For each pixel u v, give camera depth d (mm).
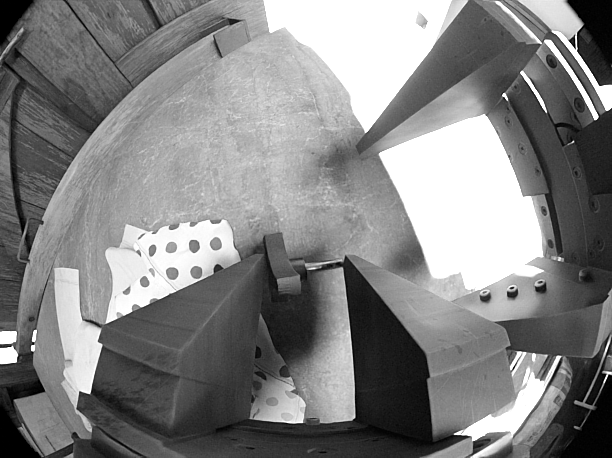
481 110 72
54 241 255
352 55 226
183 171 196
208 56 304
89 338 142
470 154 183
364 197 178
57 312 164
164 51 271
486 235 162
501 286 69
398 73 215
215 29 290
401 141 93
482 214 168
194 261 163
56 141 207
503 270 152
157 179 197
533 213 162
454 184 176
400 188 178
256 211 181
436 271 160
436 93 55
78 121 226
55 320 163
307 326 157
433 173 180
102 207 196
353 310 92
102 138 254
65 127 211
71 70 138
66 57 110
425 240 167
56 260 186
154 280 150
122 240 182
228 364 53
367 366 62
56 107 164
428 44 238
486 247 160
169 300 52
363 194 179
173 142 206
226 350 53
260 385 145
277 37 247
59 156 233
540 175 53
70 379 123
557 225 53
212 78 229
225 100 215
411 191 177
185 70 295
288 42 240
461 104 63
